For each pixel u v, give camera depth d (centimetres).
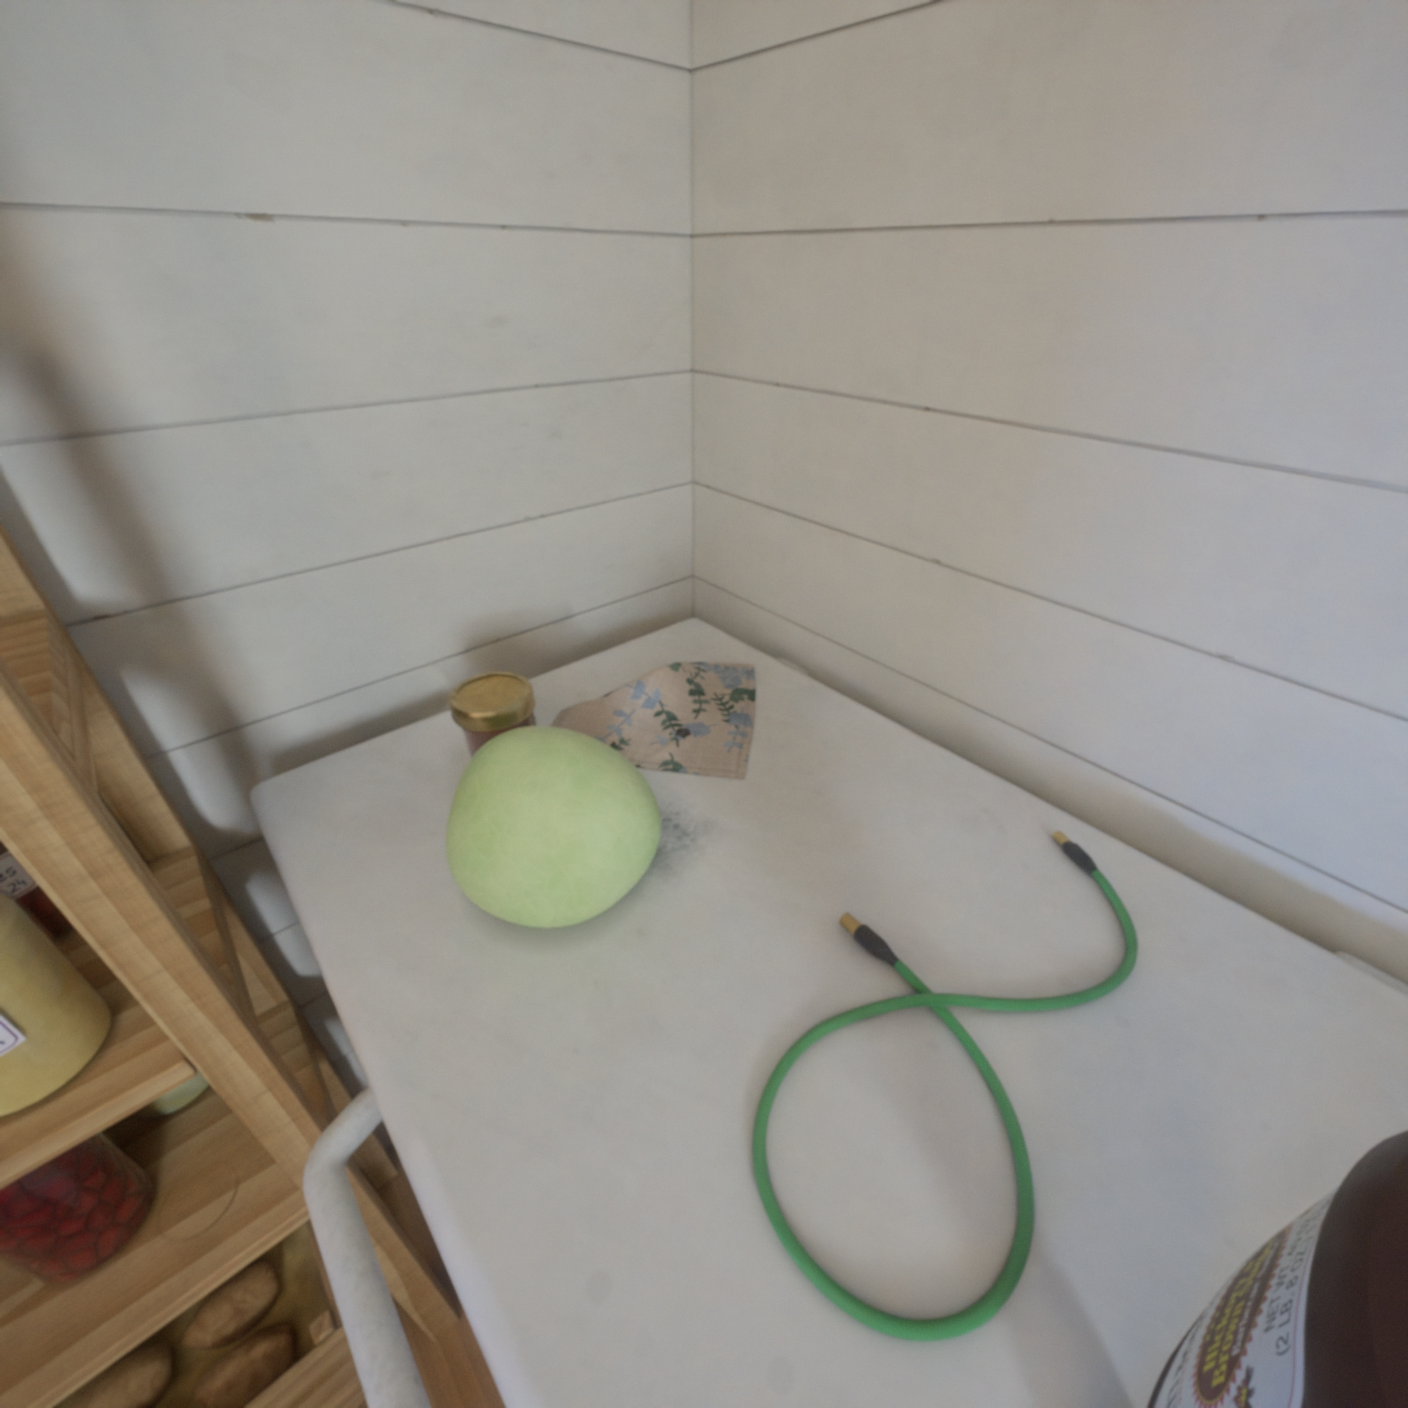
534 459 76.2
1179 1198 34.5
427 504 70.3
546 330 70.8
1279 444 45.0
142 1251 58.7
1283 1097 38.8
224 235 51.1
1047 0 45.6
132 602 57.1
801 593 85.3
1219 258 43.9
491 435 71.7
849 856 54.6
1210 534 49.9
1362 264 39.2
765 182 67.4
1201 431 48.0
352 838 55.7
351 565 67.8
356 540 67.1
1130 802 62.3
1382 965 51.6
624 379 79.5
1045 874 53.2
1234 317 44.4
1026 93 48.4
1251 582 49.0
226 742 67.1
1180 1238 33.1
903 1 52.2
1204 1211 34.1
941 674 73.4
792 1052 40.1
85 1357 52.9
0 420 47.4
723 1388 28.5
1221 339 45.3
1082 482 55.3
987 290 55.4
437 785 61.5
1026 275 52.8
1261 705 51.4
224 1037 48.3
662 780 62.5
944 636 71.2
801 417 74.9
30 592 48.7
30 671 42.0
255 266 53.1
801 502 79.6
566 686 76.3
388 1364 30.2
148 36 44.4
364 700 75.0
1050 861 54.4
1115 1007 43.6
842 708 73.1
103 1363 53.5
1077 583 58.6
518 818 42.7
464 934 47.9
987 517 62.7
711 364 82.5
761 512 85.4
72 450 50.6
